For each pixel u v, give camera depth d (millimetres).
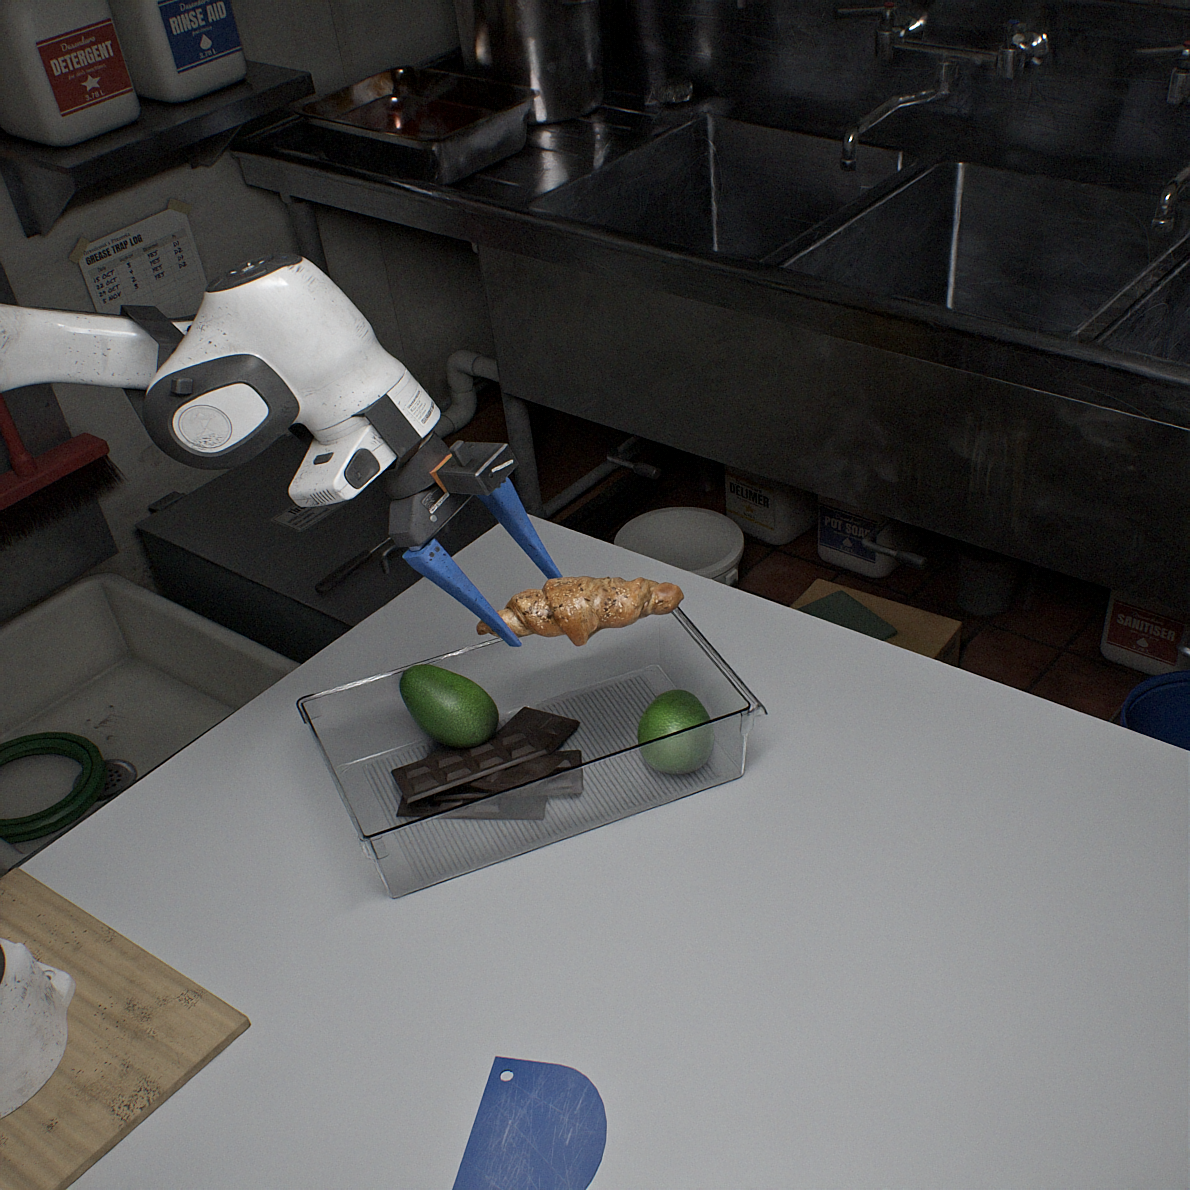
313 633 2446
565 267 2196
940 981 1180
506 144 2414
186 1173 1092
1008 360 1821
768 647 1521
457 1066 1148
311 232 2590
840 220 2165
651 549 2677
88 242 2386
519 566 1663
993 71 2273
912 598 2824
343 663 1549
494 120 2354
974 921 1225
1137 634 2553
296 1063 1161
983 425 1906
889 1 2307
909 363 1918
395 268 2945
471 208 2223
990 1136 1070
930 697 1444
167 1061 1154
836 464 2104
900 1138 1074
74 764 2516
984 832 1301
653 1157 1076
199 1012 1189
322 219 2753
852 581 2875
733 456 2222
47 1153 1097
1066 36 2173
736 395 2141
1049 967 1183
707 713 1381
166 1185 1085
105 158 2060
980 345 1832
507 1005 1191
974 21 2244
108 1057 1161
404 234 2931
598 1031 1165
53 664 2610
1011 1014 1151
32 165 2188
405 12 2718
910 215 2296
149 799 1408
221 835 1363
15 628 2524
